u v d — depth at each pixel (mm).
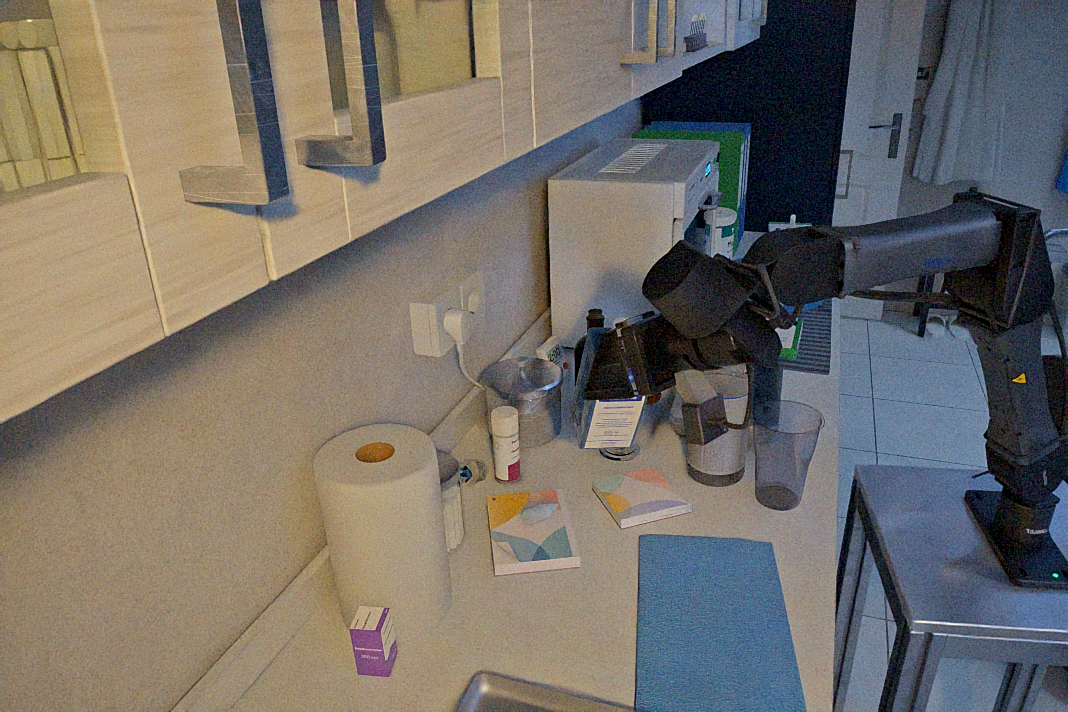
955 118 3523
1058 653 827
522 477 1148
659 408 1325
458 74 535
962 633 835
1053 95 3440
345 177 340
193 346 713
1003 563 908
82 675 630
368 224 362
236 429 782
